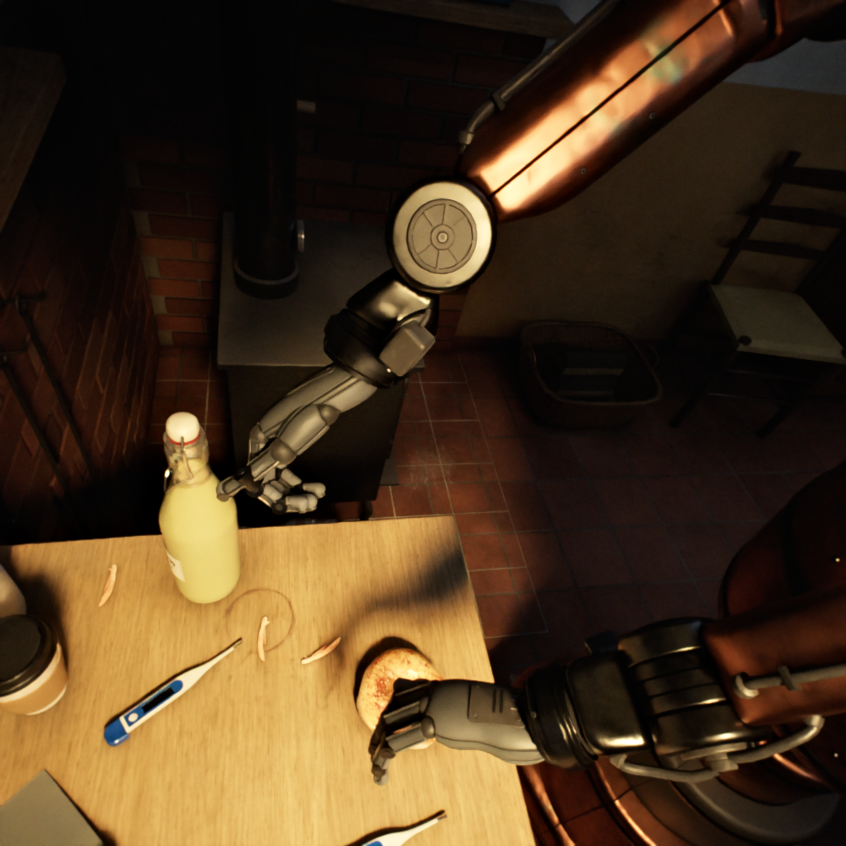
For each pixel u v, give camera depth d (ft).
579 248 6.964
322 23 4.729
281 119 3.343
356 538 2.403
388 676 1.969
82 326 3.993
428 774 1.910
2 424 2.786
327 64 4.966
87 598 2.069
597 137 1.105
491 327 7.699
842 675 0.982
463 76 5.197
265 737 1.891
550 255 6.964
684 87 1.094
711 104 5.930
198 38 4.675
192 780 1.790
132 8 4.473
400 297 1.180
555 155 1.111
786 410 7.427
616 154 1.137
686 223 6.978
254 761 1.846
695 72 1.084
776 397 7.623
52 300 3.475
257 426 1.304
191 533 1.755
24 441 3.081
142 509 5.503
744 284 7.933
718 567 6.328
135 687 1.919
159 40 4.651
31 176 3.248
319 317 4.165
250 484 1.264
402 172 5.742
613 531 6.373
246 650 2.046
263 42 3.035
